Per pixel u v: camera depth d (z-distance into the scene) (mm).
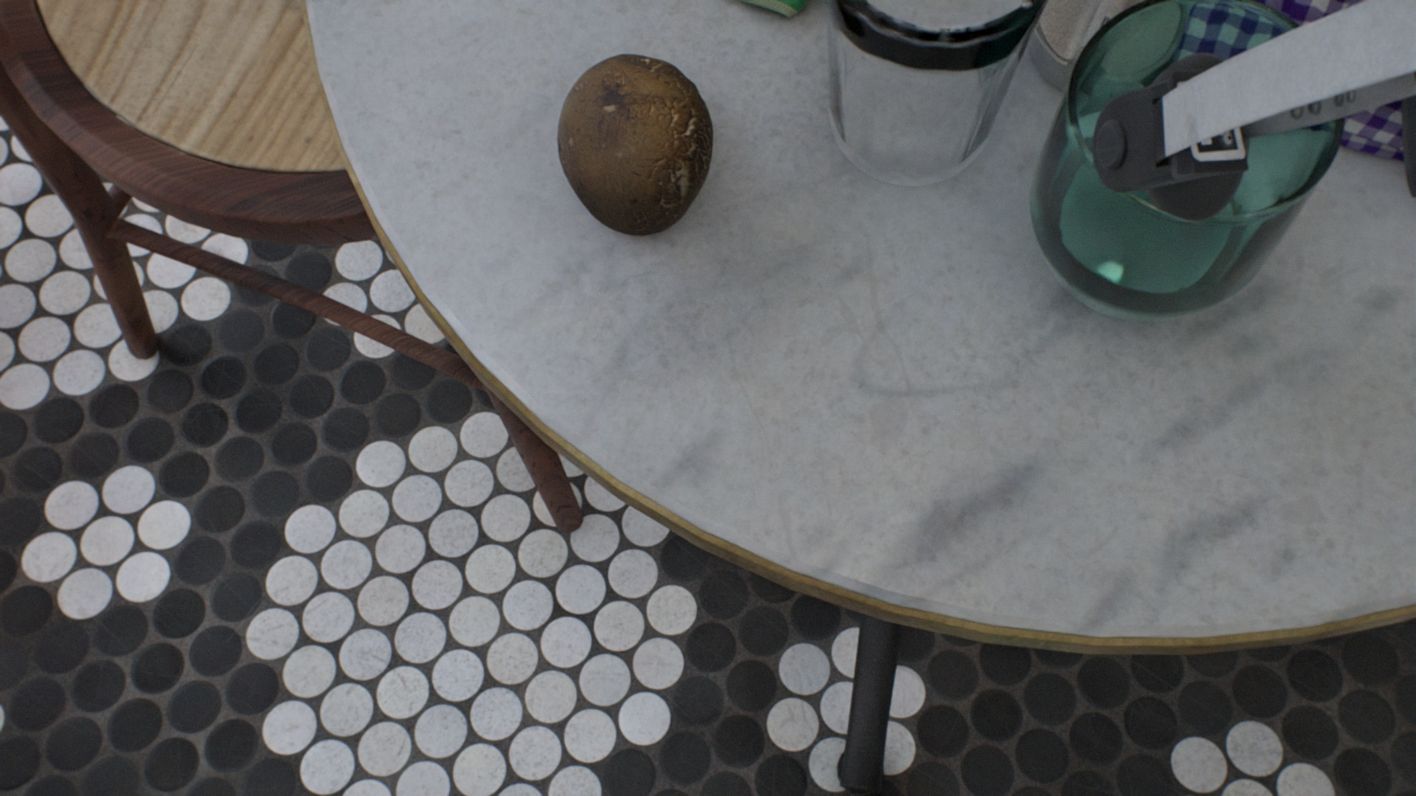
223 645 1253
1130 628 484
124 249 1174
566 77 561
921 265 531
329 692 1237
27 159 1418
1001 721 1220
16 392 1336
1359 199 537
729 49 564
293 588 1269
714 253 534
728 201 541
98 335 1354
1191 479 501
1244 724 1217
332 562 1276
